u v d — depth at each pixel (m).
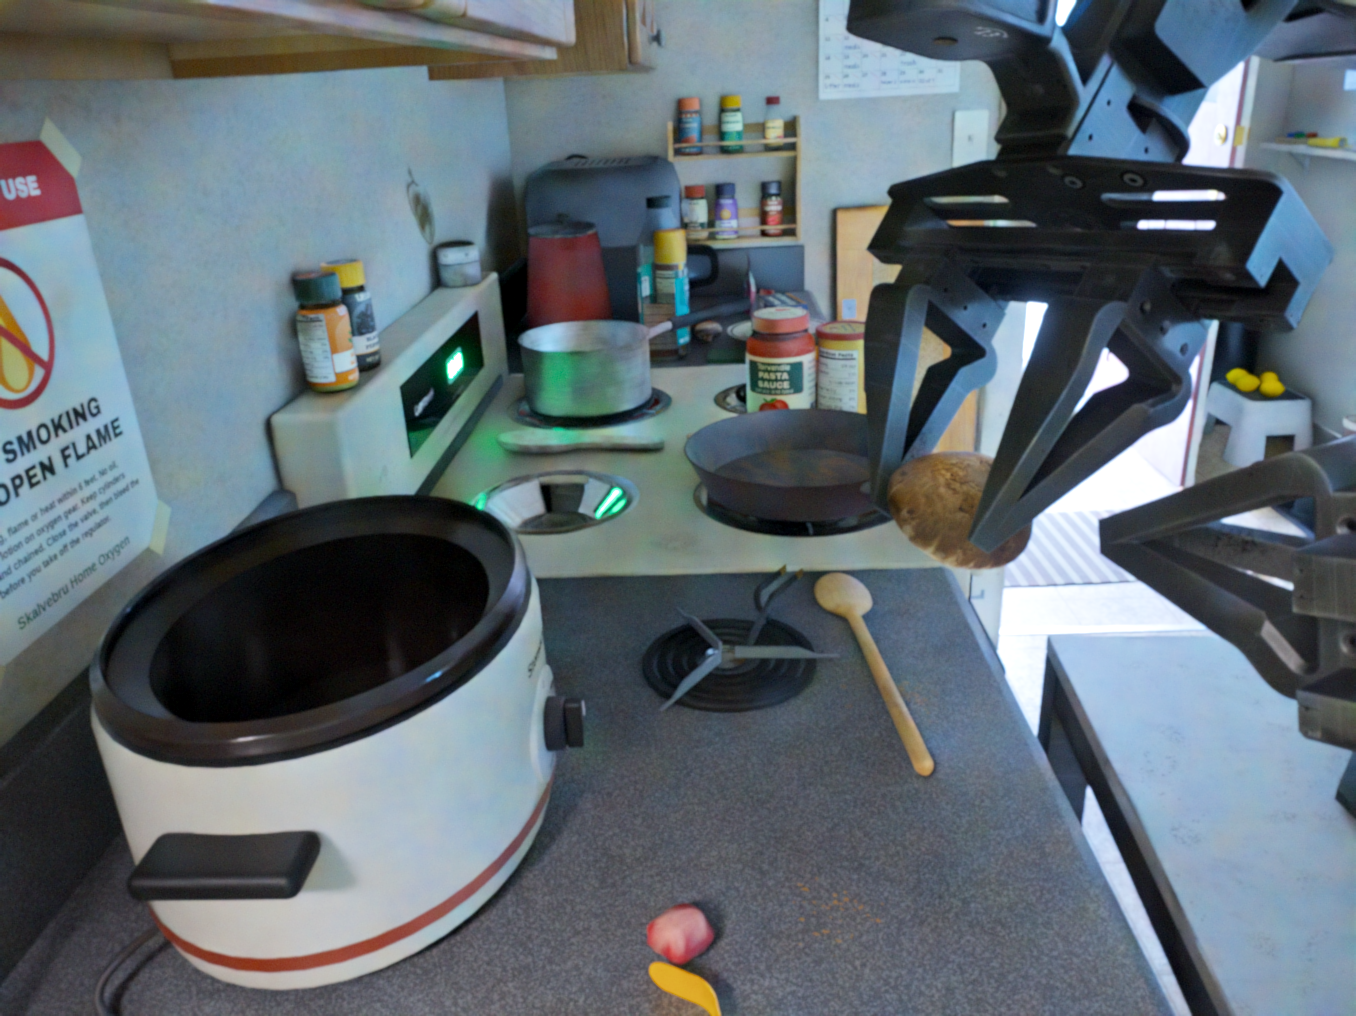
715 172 2.133
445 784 0.519
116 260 0.712
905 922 0.557
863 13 0.286
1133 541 0.267
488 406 1.501
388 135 1.326
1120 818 0.697
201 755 0.465
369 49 0.769
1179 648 0.846
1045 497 0.308
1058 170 0.308
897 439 0.350
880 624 0.859
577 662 0.827
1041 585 2.819
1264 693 0.780
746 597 0.916
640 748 0.716
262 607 0.679
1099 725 0.754
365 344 1.047
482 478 1.236
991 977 0.520
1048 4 0.276
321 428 0.928
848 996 0.514
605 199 1.831
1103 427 0.304
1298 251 0.270
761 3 2.008
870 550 0.993
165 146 0.781
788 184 2.136
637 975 0.533
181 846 0.471
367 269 1.229
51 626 0.630
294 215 1.019
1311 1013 0.519
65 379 0.651
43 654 0.623
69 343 0.656
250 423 0.909
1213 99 3.734
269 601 0.683
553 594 0.941
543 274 1.698
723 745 0.714
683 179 2.141
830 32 2.015
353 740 0.482
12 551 0.597
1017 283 0.354
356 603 0.723
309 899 0.496
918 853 0.605
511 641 0.562
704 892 0.585
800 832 0.627
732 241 2.127
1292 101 3.699
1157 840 0.640
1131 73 0.314
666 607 0.906
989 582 2.450
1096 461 0.305
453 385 1.315
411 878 0.518
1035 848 0.604
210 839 0.474
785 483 1.128
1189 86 0.313
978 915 0.559
